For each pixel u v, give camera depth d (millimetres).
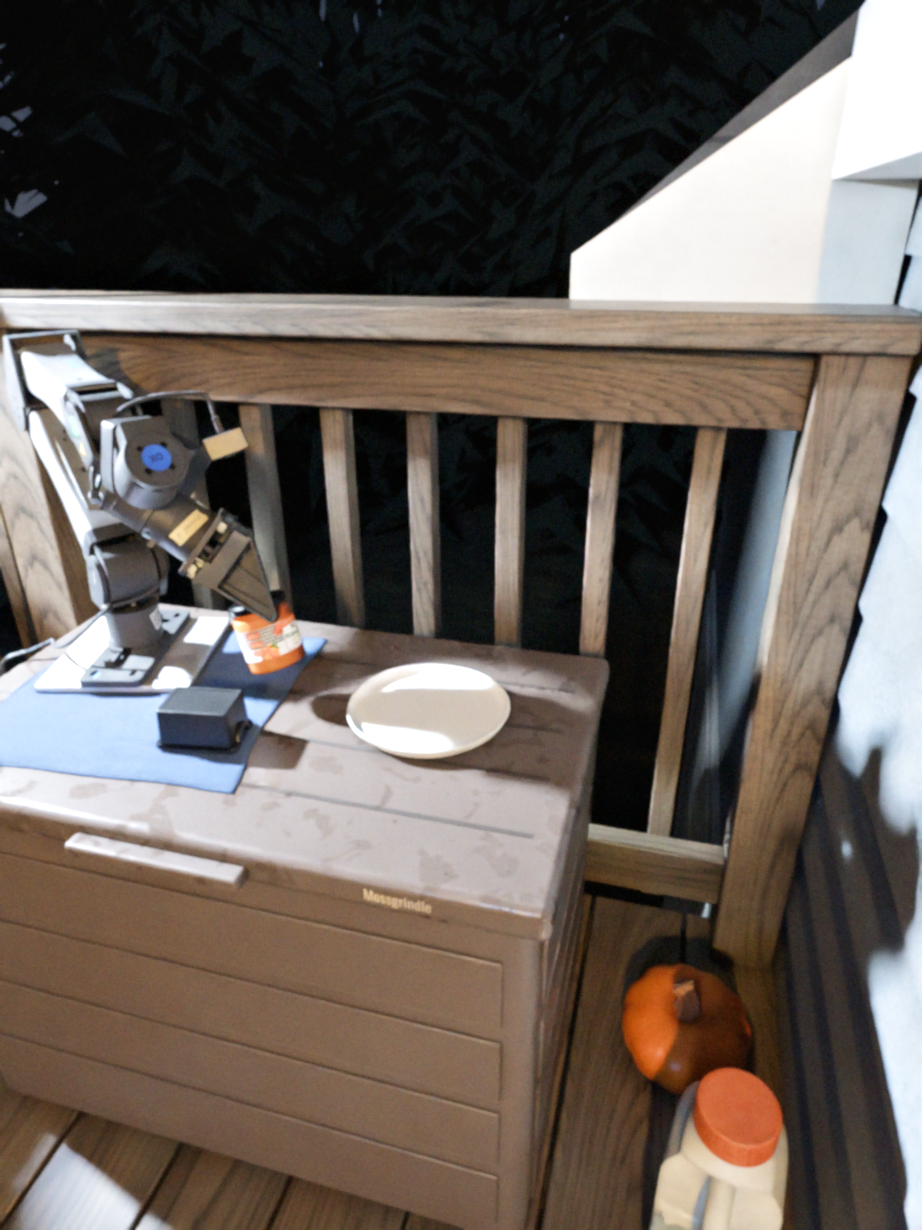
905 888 683
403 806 759
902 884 691
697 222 970
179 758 828
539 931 649
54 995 912
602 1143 1003
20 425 1017
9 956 898
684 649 1104
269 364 1046
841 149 867
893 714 794
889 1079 666
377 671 987
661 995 1077
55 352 943
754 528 2266
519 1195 847
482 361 970
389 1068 799
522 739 856
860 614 976
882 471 880
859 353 823
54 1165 984
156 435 764
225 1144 958
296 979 777
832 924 923
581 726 877
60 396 845
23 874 823
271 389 1060
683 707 1143
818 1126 872
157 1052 902
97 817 750
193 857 720
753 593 2118
